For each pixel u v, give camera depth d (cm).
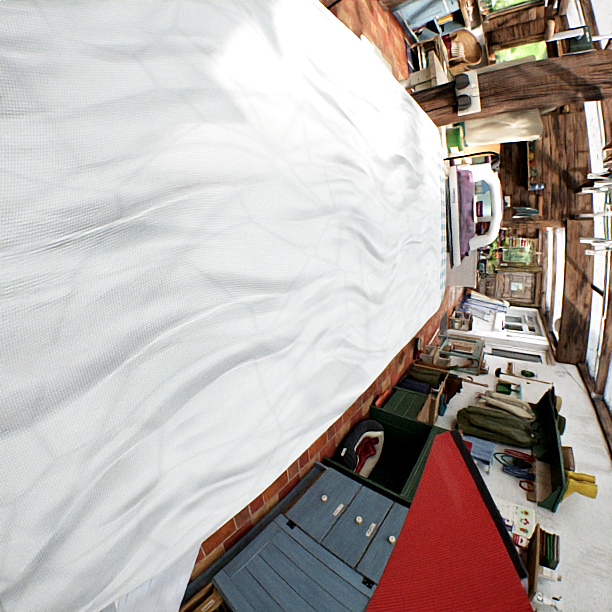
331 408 23.9
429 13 237.0
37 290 8.3
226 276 15.5
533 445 208.9
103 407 10.6
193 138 12.9
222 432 16.0
